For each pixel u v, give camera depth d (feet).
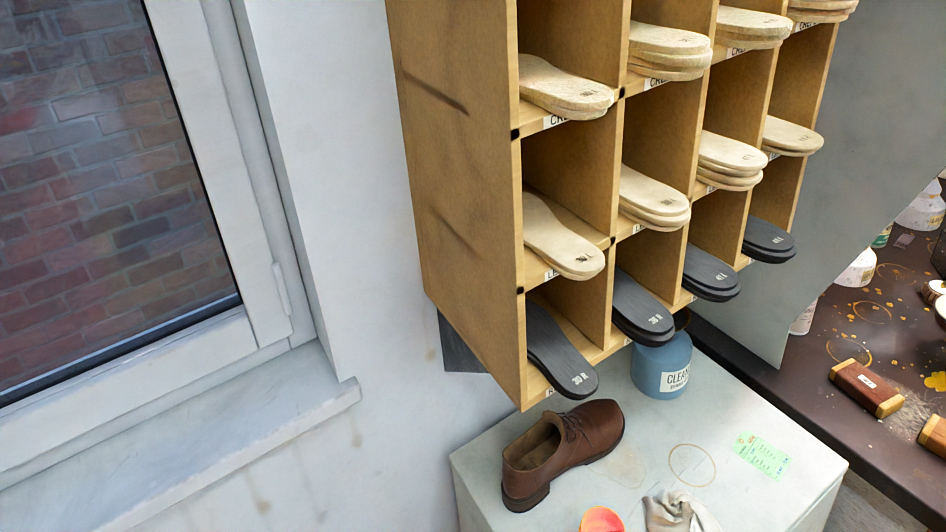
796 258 3.244
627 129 2.429
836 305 4.034
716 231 2.712
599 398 3.556
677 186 2.263
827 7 2.107
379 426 3.031
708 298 2.494
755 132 2.367
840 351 3.674
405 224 2.632
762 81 2.272
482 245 2.010
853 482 3.308
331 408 2.692
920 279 4.172
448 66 1.835
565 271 1.869
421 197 2.461
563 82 1.724
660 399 3.485
